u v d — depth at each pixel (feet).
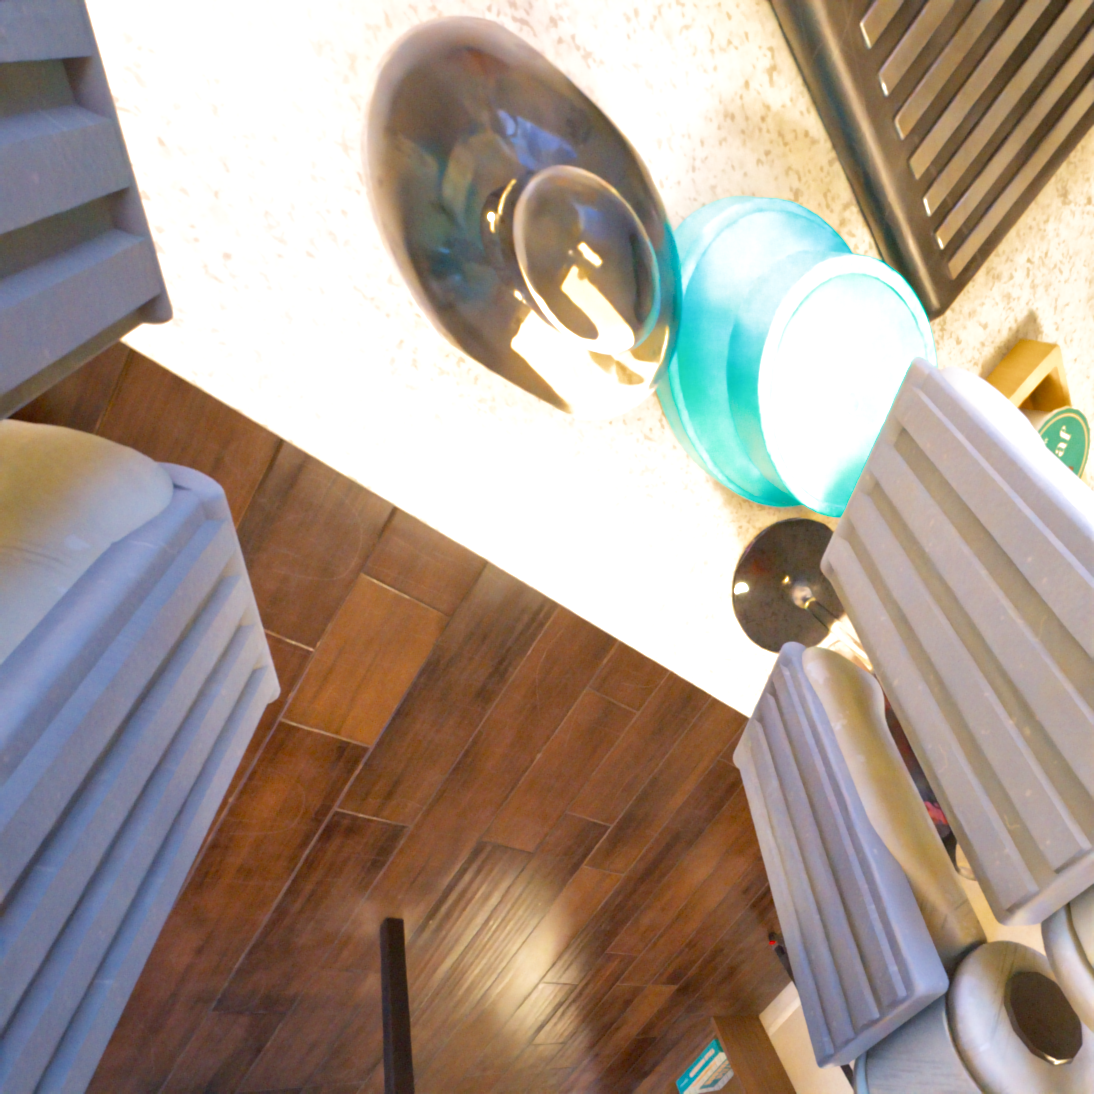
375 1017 4.773
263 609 2.795
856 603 0.172
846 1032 0.168
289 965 4.067
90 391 2.154
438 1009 5.087
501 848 4.367
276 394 0.585
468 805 4.003
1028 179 0.728
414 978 4.726
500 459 0.711
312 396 0.599
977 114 0.665
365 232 0.551
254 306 0.545
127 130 0.460
